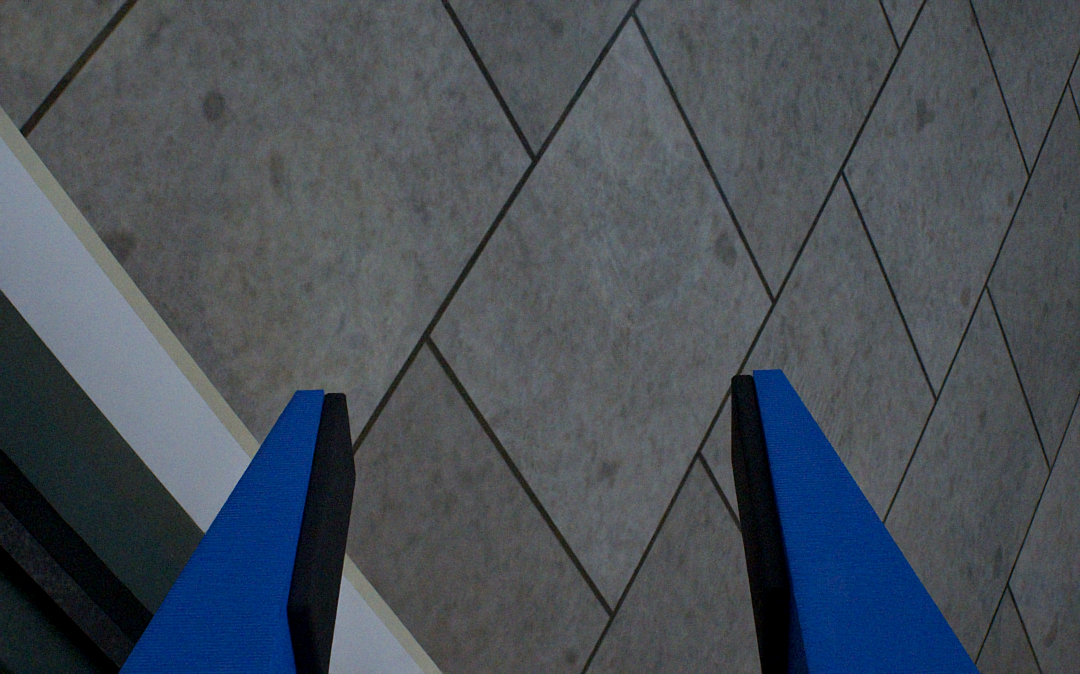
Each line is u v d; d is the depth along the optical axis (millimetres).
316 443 167
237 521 155
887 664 134
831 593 142
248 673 137
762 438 164
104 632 476
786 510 152
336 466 165
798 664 141
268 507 157
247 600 145
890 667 134
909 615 139
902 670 133
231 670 137
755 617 155
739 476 168
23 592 462
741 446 164
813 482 156
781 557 149
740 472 166
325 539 156
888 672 133
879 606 140
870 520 150
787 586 146
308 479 162
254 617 143
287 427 168
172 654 139
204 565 150
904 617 139
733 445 173
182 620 143
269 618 143
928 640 136
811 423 164
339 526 165
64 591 464
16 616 460
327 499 159
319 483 161
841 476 156
